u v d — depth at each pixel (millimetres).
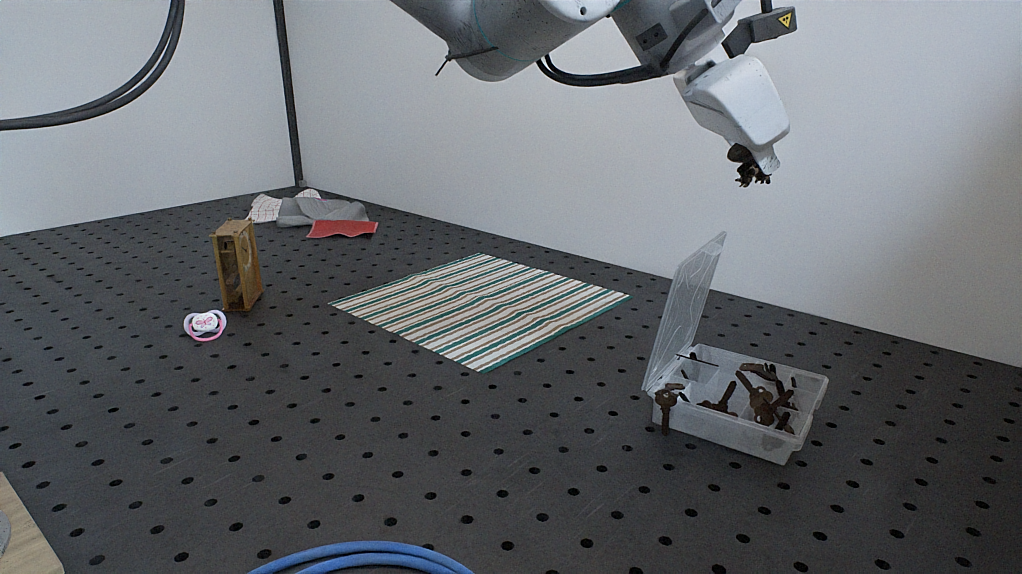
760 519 619
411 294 1160
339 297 1149
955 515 626
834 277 1038
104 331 1016
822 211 1023
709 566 564
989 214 882
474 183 1521
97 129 1588
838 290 1039
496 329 1021
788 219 1061
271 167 1948
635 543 590
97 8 1528
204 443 735
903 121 918
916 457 712
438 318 1056
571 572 558
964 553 580
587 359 932
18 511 612
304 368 902
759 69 573
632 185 1239
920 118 904
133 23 1590
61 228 1564
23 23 1434
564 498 647
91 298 1144
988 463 702
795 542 591
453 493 654
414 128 1609
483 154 1477
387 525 623
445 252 1392
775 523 614
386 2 1553
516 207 1453
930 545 589
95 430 760
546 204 1393
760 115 579
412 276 1240
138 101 1640
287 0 1817
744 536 602
